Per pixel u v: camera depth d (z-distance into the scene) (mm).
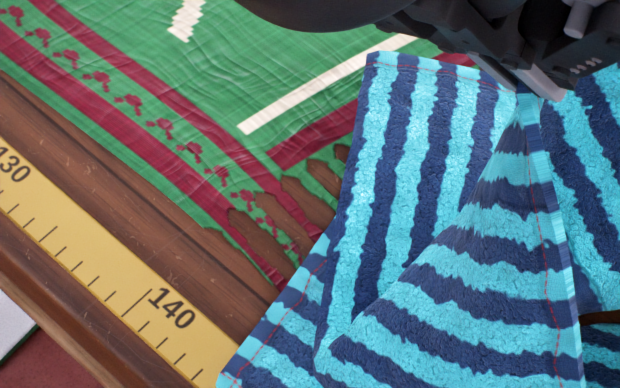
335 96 568
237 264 526
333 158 551
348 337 465
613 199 465
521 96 389
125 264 527
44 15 595
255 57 580
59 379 1373
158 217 539
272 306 510
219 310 516
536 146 388
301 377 495
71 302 519
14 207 542
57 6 597
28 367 1381
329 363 471
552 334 402
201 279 523
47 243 532
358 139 535
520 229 402
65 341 1163
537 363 409
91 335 513
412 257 511
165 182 547
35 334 1401
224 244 531
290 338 503
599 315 511
